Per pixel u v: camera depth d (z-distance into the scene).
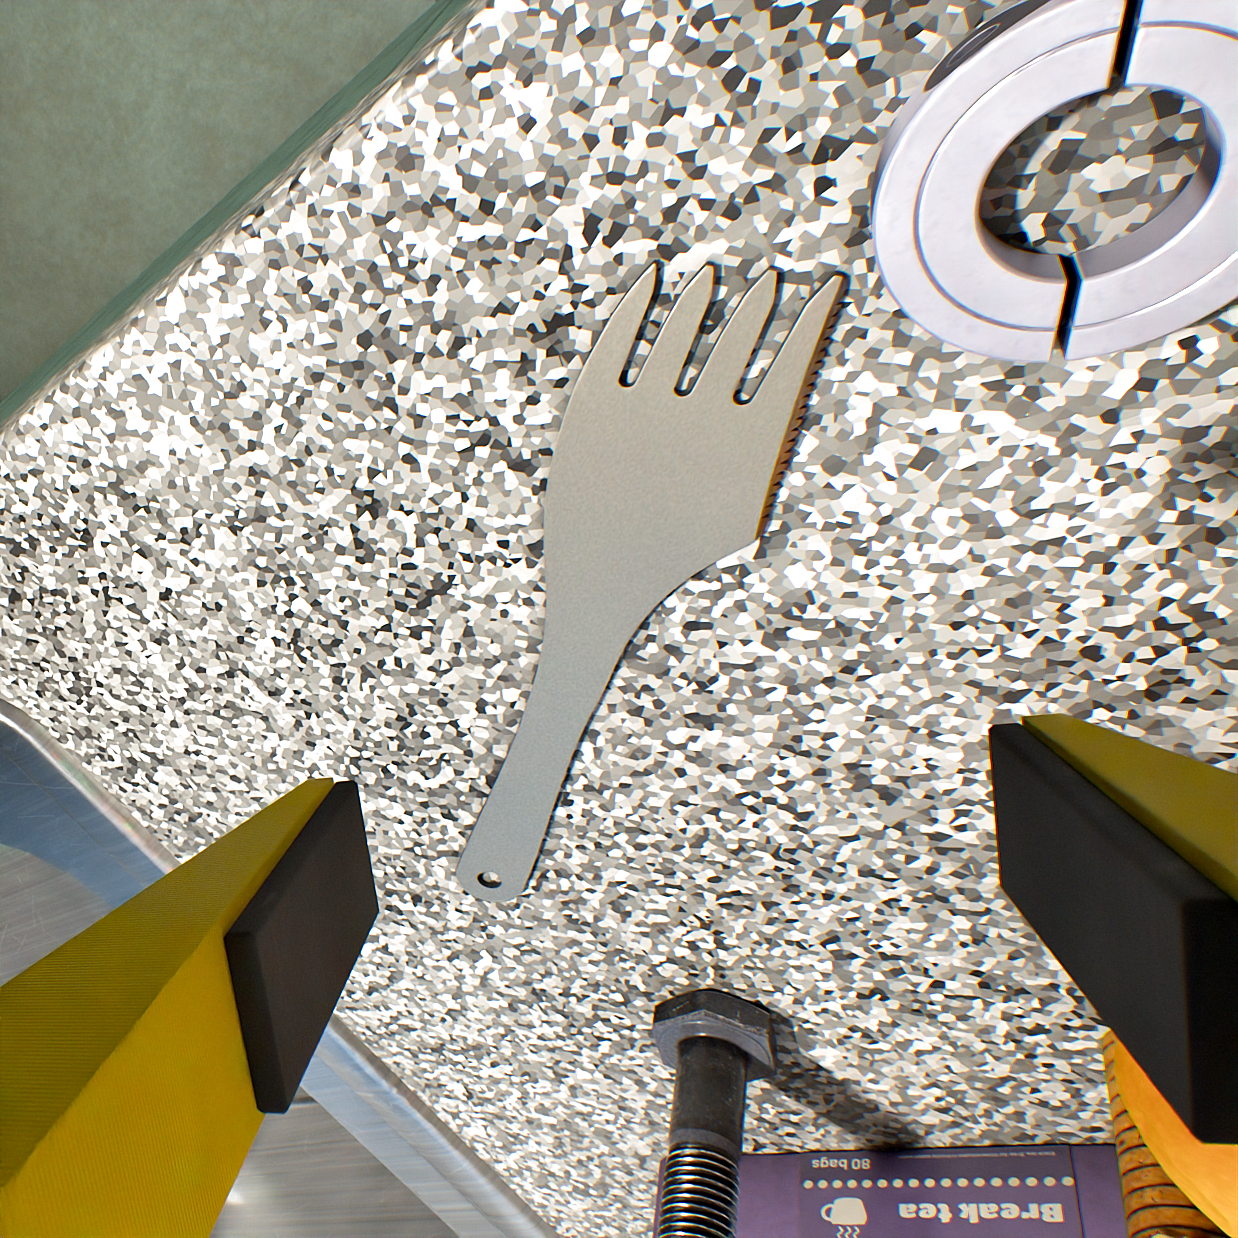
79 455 0.269
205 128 1.108
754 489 0.211
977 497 0.199
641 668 0.246
